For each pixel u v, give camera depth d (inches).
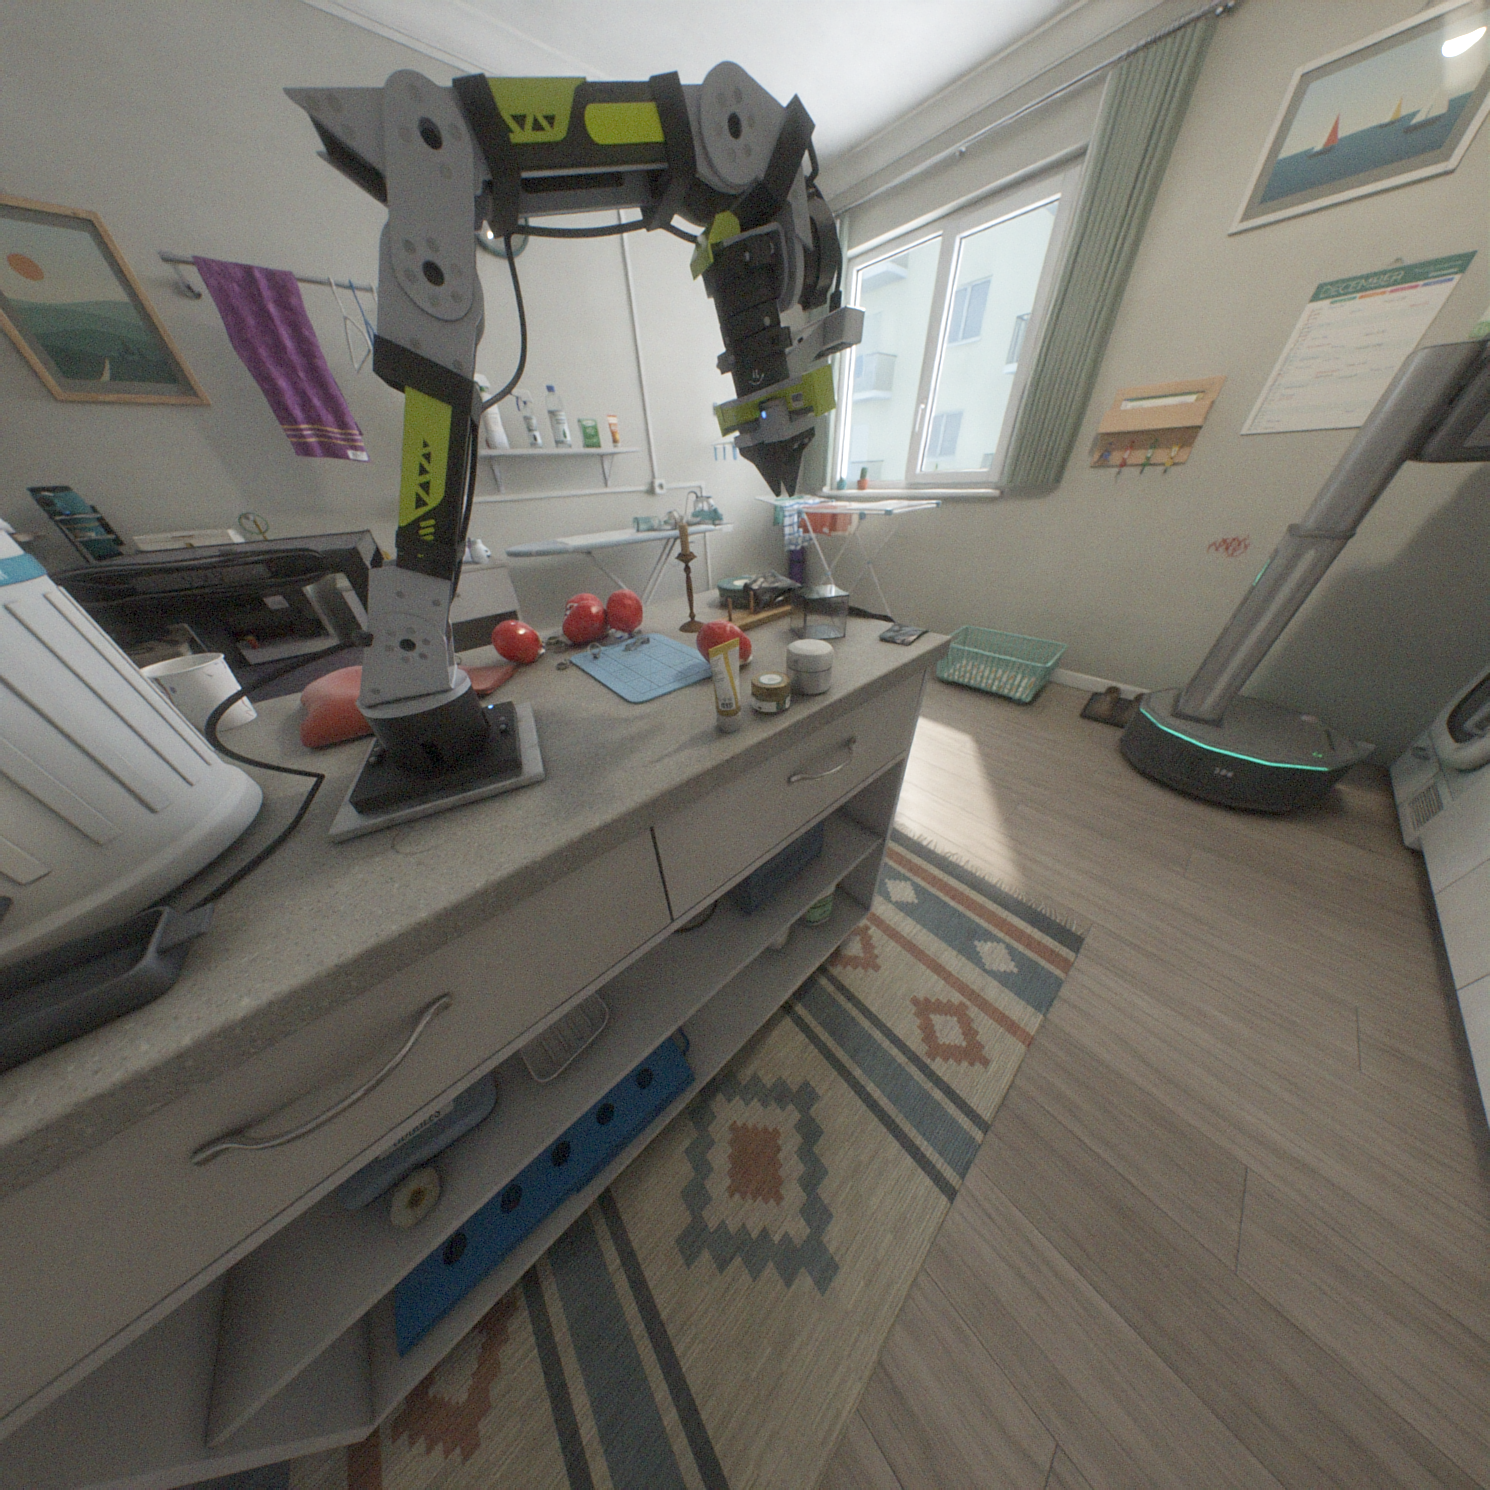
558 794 15.81
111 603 32.52
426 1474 22.42
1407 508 57.15
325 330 60.44
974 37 63.35
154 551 48.03
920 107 75.18
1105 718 81.86
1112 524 79.82
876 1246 28.23
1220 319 62.38
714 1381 24.31
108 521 55.30
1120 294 67.76
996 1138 32.55
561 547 75.46
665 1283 27.35
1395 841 54.56
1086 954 44.15
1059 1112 33.67
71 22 42.67
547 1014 17.57
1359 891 48.80
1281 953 43.31
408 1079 14.19
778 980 39.15
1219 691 59.83
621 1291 27.17
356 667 24.57
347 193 57.09
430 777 15.35
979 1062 36.55
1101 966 43.05
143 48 45.31
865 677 23.21
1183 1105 33.67
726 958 29.66
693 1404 23.74
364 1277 18.37
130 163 47.23
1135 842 56.42
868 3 57.87
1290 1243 27.64
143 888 11.82
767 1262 27.87
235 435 59.04
